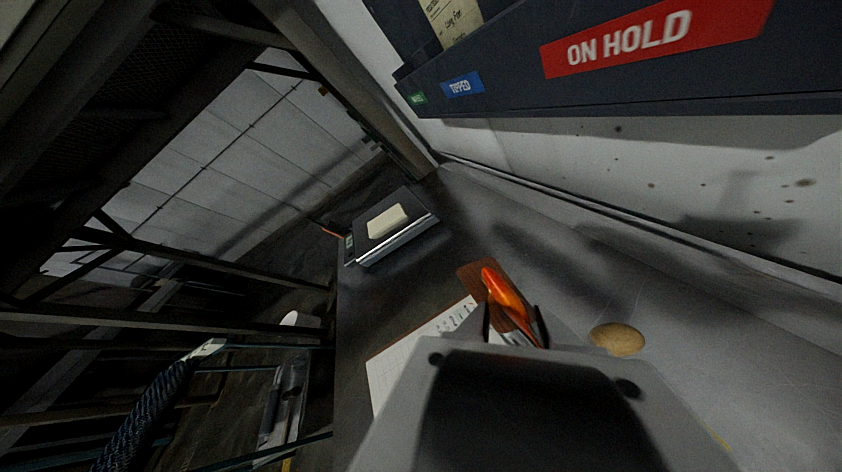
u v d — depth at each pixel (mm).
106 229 4143
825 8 66
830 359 170
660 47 101
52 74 496
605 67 125
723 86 96
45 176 855
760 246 202
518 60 167
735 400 180
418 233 580
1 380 2414
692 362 205
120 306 3543
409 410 60
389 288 521
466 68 223
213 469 806
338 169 4734
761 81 87
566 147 290
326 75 642
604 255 309
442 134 671
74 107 554
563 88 158
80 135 800
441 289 431
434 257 507
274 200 4773
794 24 72
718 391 187
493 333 317
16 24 379
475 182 622
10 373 2482
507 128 361
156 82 838
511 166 482
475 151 573
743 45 83
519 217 446
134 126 973
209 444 1706
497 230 455
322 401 1391
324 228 803
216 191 4279
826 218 150
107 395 2815
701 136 165
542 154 347
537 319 126
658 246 225
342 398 387
